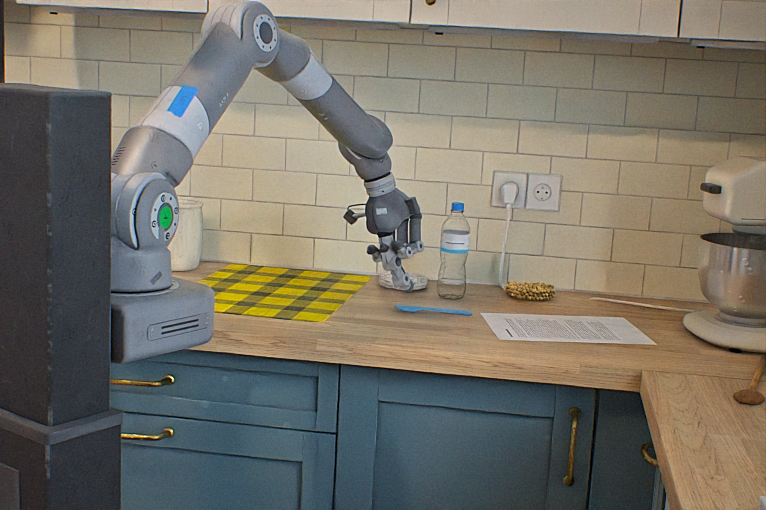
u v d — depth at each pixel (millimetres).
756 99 2327
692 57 2330
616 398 1910
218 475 2061
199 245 2456
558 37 2101
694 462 1426
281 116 2488
